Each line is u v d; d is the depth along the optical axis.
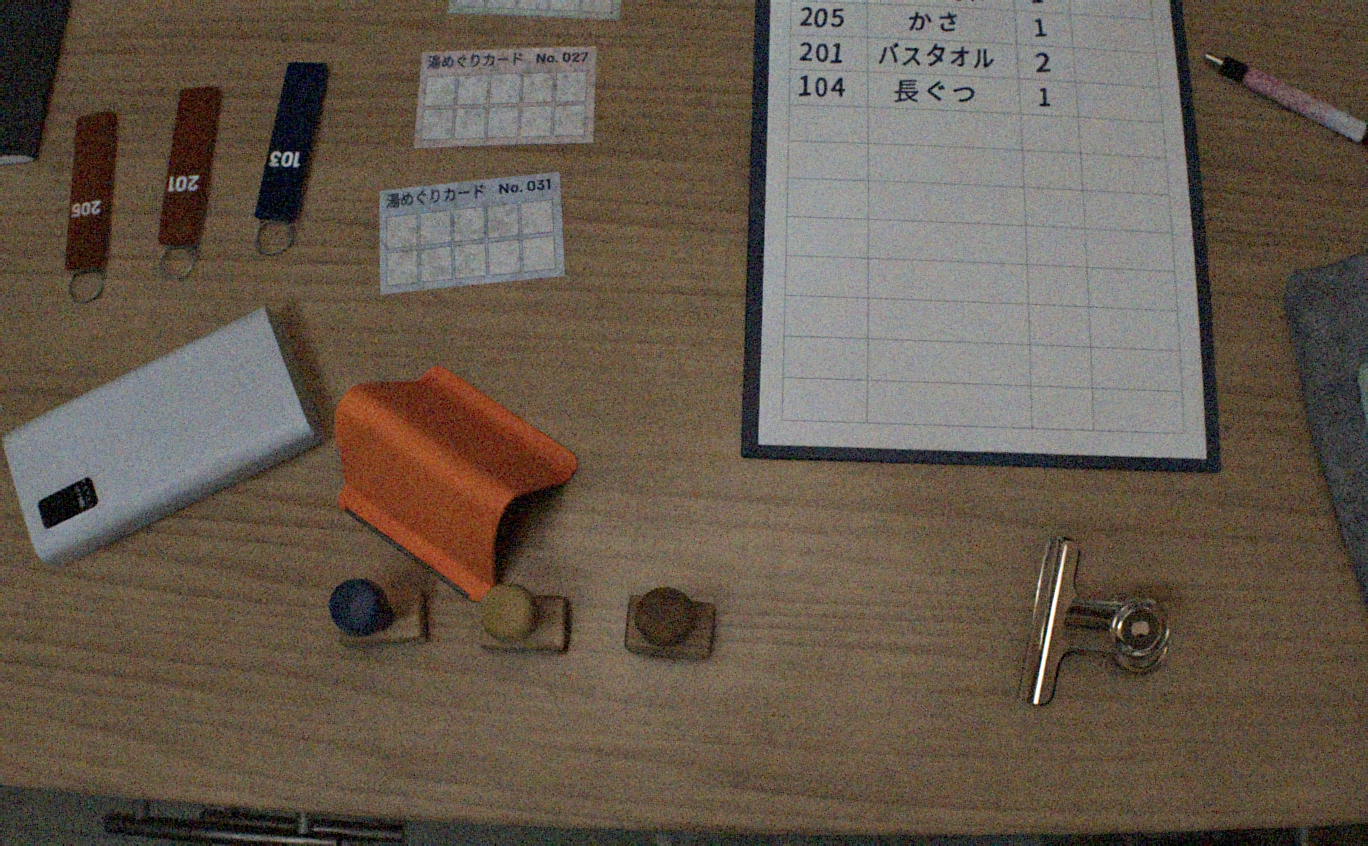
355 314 0.652
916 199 0.650
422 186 0.666
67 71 0.696
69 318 0.659
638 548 0.619
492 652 0.610
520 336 0.646
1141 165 0.650
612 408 0.635
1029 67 0.665
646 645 0.592
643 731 0.598
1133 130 0.654
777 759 0.593
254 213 0.668
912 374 0.628
